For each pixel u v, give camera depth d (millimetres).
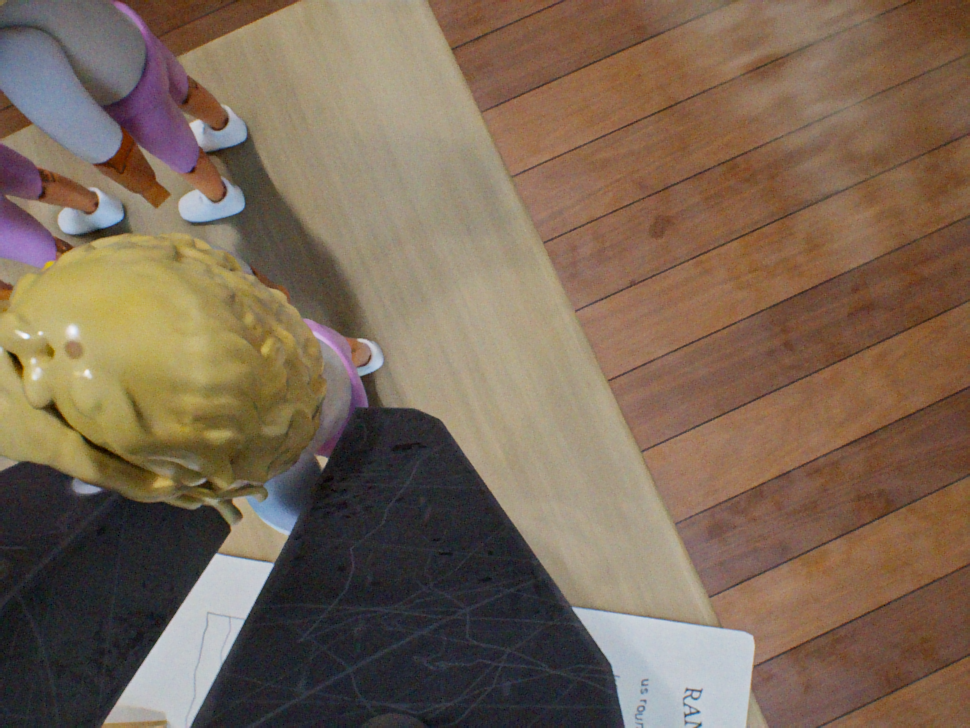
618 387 963
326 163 198
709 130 993
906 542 929
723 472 947
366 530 75
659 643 181
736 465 947
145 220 198
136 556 88
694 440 953
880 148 982
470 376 190
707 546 938
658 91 1002
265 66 201
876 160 980
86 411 55
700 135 993
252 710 51
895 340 955
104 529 80
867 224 972
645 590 183
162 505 95
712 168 988
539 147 1000
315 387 88
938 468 937
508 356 190
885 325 958
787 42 1002
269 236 196
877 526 933
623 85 1004
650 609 183
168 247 69
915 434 942
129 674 85
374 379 191
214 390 64
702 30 1008
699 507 944
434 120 198
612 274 979
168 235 79
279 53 201
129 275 61
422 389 190
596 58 1010
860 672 915
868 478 939
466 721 50
